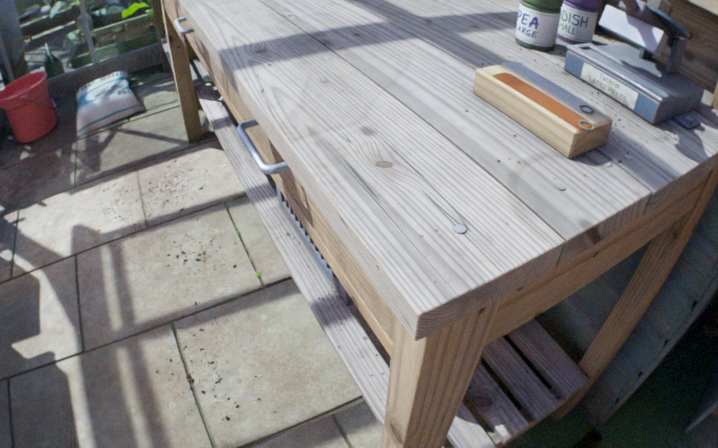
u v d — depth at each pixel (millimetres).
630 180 344
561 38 595
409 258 280
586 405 1024
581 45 491
